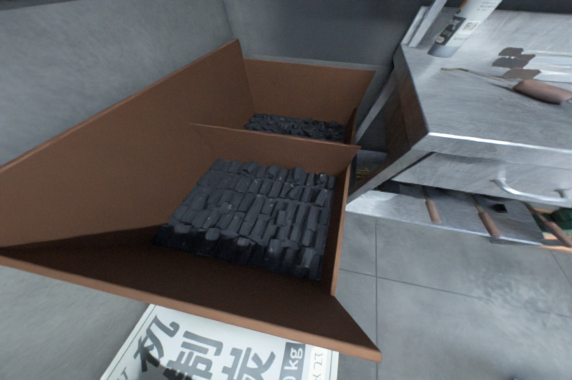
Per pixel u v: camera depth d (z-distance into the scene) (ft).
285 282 1.055
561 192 0.965
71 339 1.108
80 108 0.831
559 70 1.102
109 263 0.759
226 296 0.651
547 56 1.185
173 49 1.188
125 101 0.931
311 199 1.646
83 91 0.824
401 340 2.101
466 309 2.304
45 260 0.649
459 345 2.084
